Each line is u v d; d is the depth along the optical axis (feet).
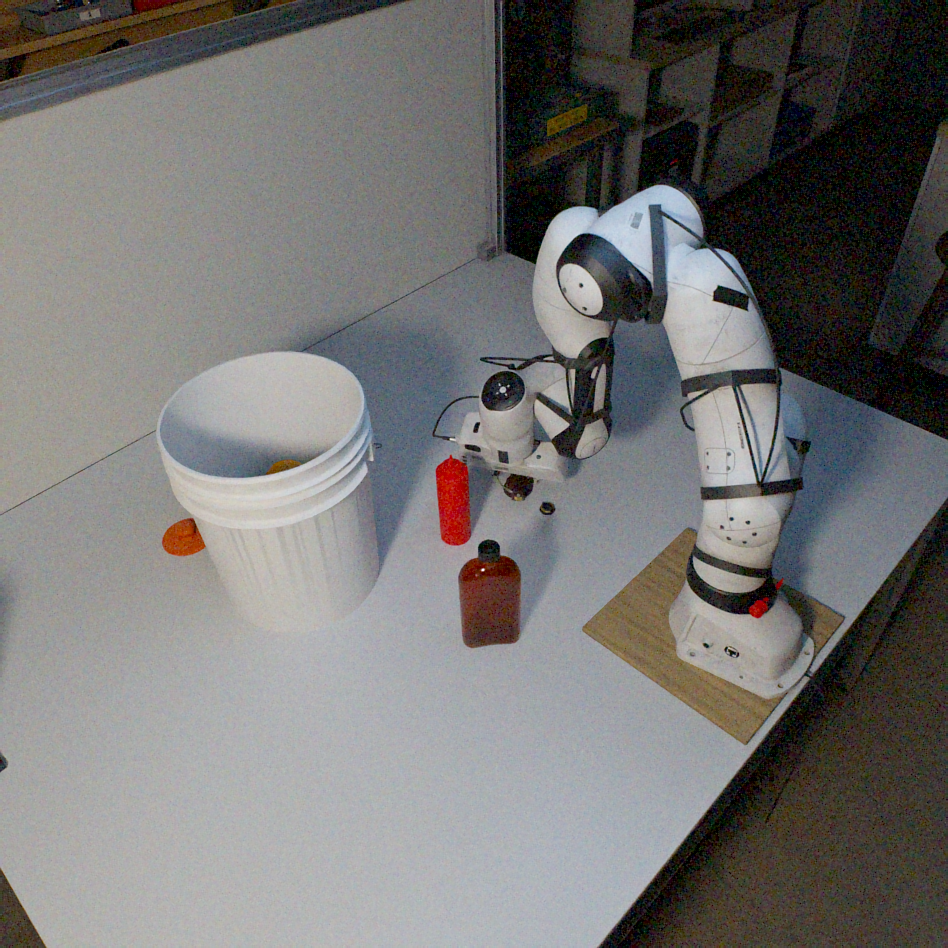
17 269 4.525
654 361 6.052
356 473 3.943
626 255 3.016
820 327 11.012
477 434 4.639
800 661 4.024
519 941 3.212
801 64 13.903
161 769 3.820
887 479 5.038
